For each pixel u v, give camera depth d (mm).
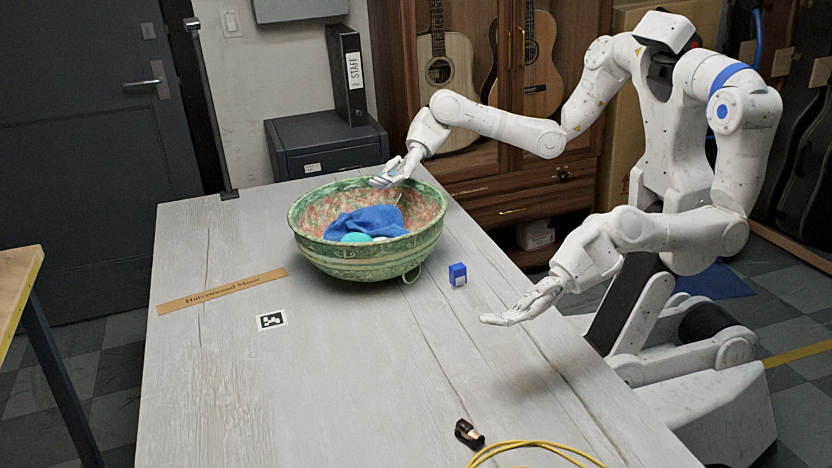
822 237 2880
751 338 1804
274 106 2706
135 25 2412
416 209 1745
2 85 2358
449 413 1170
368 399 1215
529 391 1209
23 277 1422
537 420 1142
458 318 1428
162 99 2548
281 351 1360
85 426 1754
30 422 2305
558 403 1177
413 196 1744
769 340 2470
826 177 2719
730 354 1767
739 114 1227
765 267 2924
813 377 2279
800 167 2811
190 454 1119
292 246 1771
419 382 1248
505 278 1563
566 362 1276
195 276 1657
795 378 2279
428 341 1361
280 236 1829
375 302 1503
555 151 1748
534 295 1100
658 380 1769
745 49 3014
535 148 1746
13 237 2606
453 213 1896
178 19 2427
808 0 2689
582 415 1147
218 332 1434
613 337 1721
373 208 1661
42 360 1622
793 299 2696
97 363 2582
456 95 1690
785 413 2136
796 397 2197
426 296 1513
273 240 1809
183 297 1568
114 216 2700
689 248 1306
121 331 2769
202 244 1813
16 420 2319
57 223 2638
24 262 1484
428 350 1334
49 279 2714
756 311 2636
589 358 1283
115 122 2545
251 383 1275
